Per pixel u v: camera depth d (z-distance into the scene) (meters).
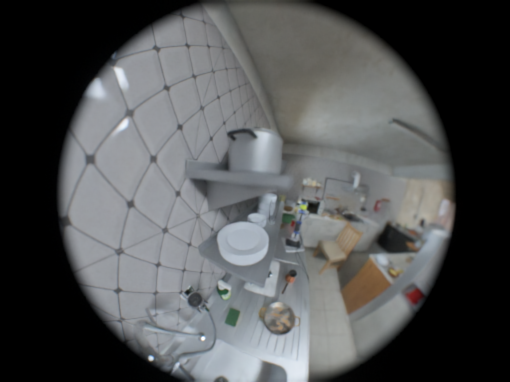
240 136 0.217
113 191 0.054
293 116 0.994
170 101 0.103
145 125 0.082
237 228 0.380
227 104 0.272
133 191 0.091
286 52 0.204
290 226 1.321
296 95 0.606
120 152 0.056
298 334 0.151
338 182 1.818
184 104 0.136
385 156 0.865
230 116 0.313
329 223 1.576
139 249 0.093
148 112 0.075
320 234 1.685
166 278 0.138
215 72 0.155
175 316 0.109
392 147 0.541
